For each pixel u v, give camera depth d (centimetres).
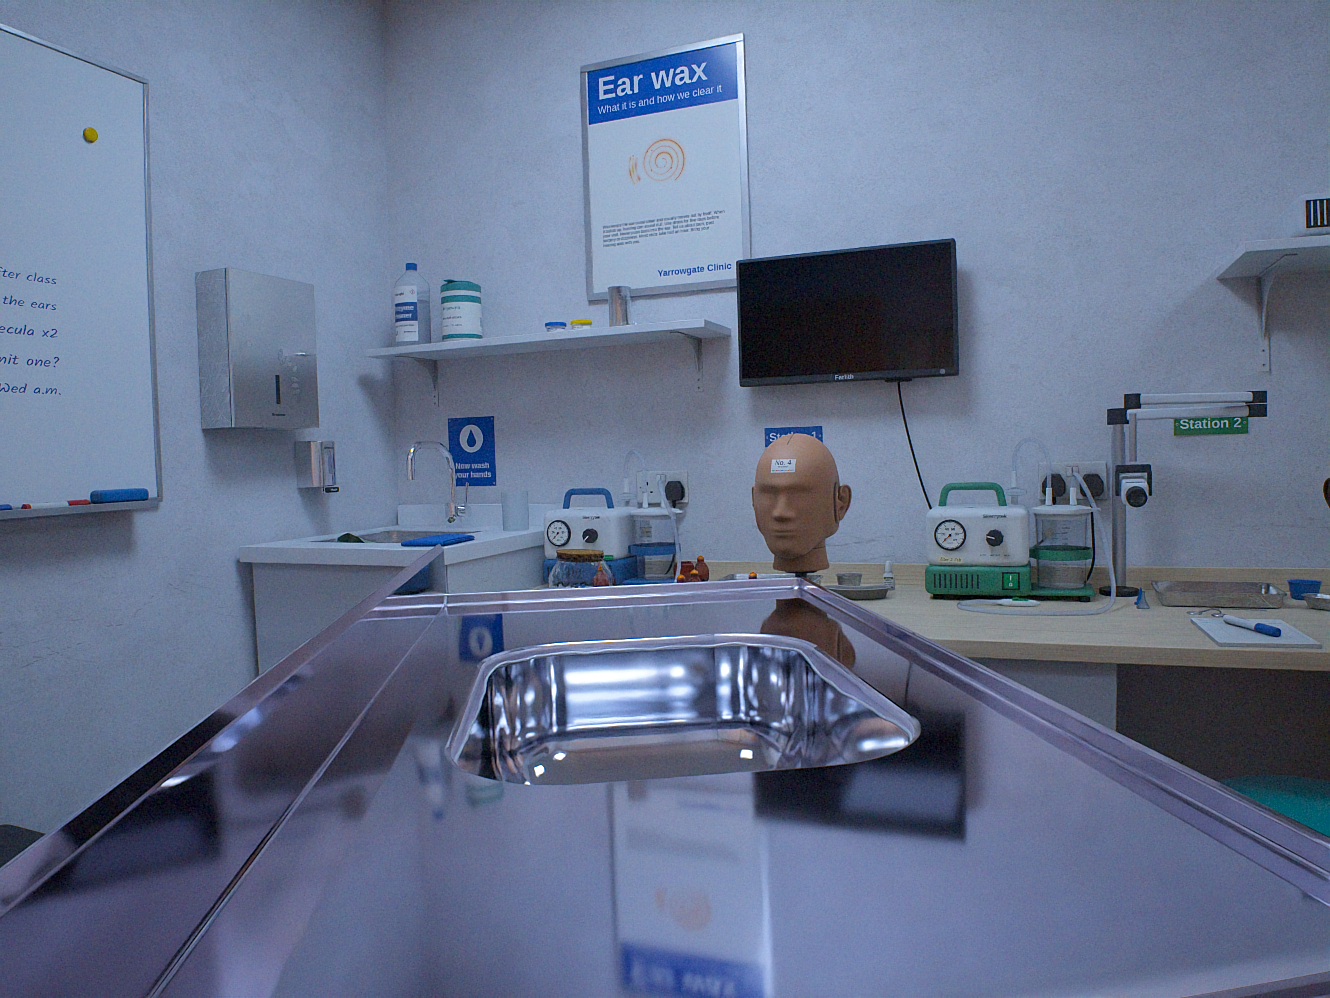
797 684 110.6
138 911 37.7
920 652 100.5
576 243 245.8
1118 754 64.0
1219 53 187.0
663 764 112.9
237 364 203.3
